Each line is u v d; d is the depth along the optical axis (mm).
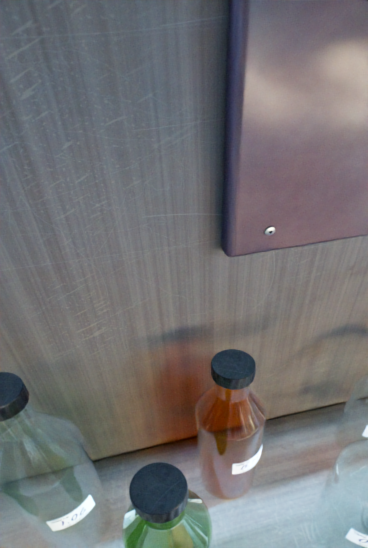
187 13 217
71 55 217
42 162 252
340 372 523
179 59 231
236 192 278
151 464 279
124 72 229
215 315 390
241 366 343
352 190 300
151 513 255
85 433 479
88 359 390
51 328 350
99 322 359
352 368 523
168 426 514
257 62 224
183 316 380
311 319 430
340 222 319
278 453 524
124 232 300
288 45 222
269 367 476
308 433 545
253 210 291
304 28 218
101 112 240
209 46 230
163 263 329
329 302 417
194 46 228
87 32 212
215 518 467
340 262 379
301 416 565
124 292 341
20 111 230
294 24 216
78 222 286
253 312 400
